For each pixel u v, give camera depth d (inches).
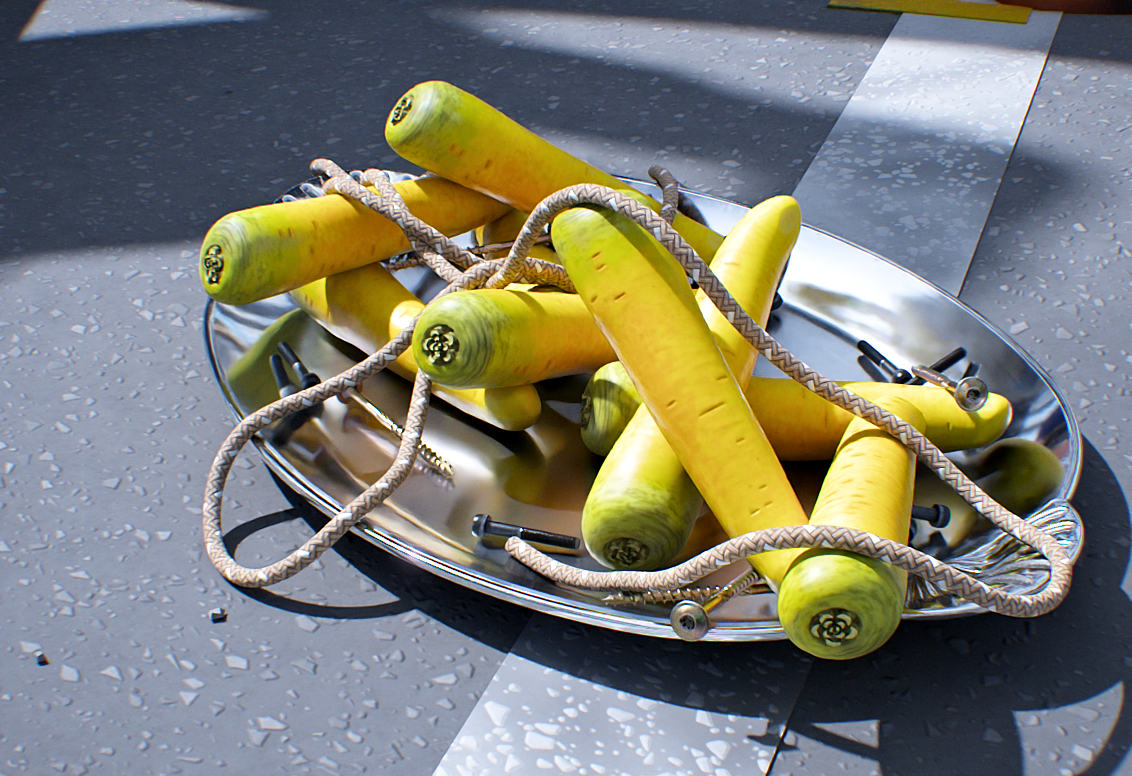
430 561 24.92
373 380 31.01
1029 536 24.05
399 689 24.24
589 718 23.48
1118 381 29.95
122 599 26.24
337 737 23.46
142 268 35.54
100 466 29.38
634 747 22.95
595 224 25.23
